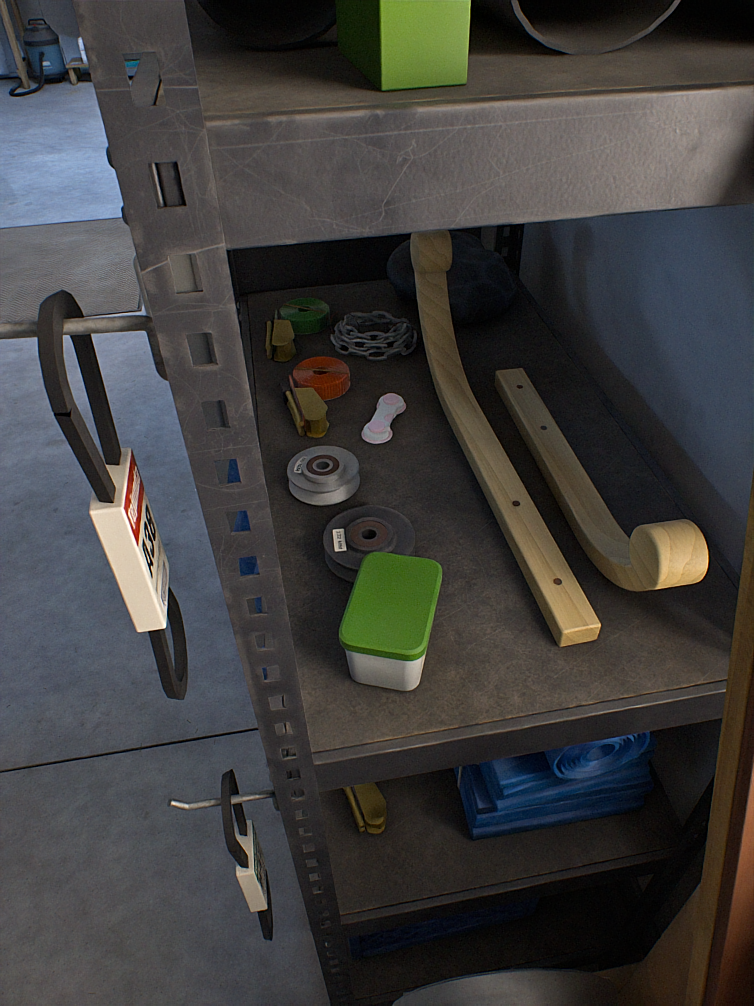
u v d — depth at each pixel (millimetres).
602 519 809
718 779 456
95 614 1925
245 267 1274
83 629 1888
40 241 3823
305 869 762
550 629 724
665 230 941
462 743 646
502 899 944
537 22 423
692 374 925
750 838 442
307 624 739
